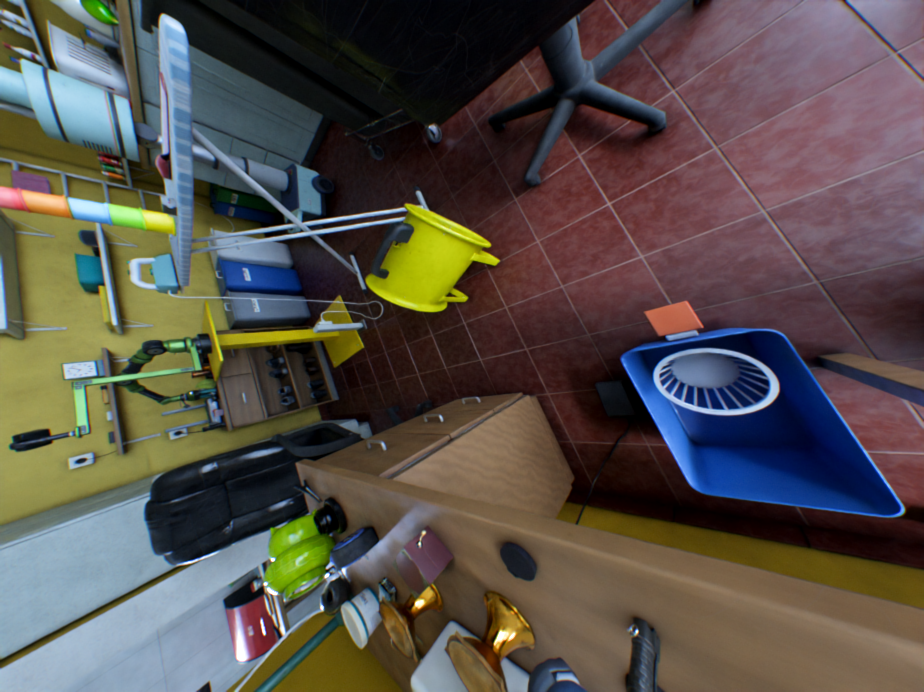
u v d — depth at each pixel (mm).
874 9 484
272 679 465
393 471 535
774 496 495
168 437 1756
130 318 1869
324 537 580
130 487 1427
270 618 1547
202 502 992
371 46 406
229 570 1205
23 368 1491
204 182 2425
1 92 1017
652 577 178
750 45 583
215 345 1388
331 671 568
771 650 144
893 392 397
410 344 1533
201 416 1907
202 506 993
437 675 278
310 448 998
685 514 745
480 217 1102
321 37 384
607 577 199
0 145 1777
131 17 1106
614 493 899
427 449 613
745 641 151
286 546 549
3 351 1471
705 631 163
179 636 1473
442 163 1196
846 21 504
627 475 865
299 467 715
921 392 342
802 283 580
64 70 1255
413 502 362
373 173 1545
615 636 201
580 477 970
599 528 780
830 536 584
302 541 558
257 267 2308
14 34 1339
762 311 624
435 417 942
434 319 1370
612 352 845
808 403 508
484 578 289
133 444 1644
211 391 1738
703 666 166
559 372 969
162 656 1413
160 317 1980
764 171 593
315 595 1921
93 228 1934
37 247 1713
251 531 1071
